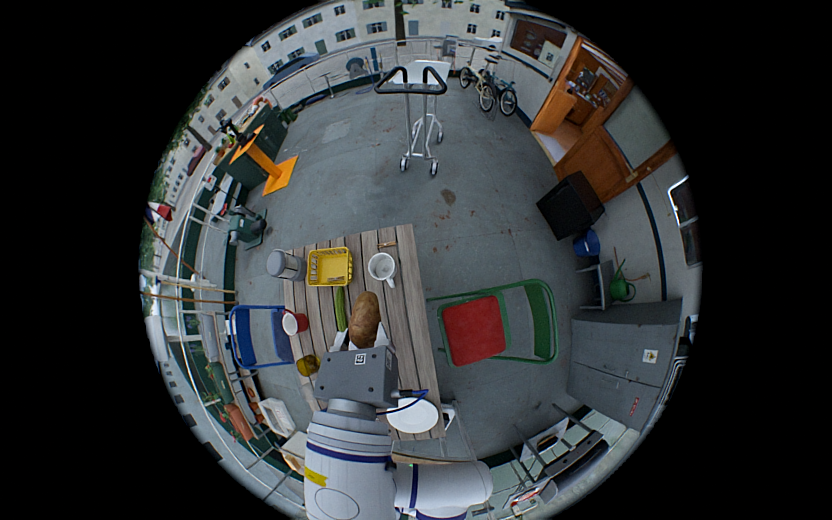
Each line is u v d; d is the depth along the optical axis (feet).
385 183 4.781
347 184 4.805
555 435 2.325
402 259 1.968
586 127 5.514
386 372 0.570
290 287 1.909
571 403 3.376
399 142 5.114
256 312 4.076
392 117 5.448
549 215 4.277
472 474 0.352
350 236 2.020
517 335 4.013
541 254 4.400
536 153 5.171
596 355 2.600
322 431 0.295
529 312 4.116
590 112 4.303
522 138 5.321
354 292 1.904
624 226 2.458
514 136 5.317
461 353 2.479
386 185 4.767
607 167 2.287
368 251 1.986
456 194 4.704
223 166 2.698
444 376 3.856
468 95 5.962
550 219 4.315
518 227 4.539
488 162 4.959
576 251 4.317
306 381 1.679
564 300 4.147
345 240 2.059
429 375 1.737
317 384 0.543
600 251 3.751
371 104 5.754
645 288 1.717
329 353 0.689
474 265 4.348
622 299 2.732
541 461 1.375
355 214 4.609
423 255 4.395
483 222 4.554
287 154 5.290
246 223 3.776
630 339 1.487
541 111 4.138
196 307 3.893
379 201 4.671
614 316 2.438
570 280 4.253
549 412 3.408
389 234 2.020
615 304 3.030
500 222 4.559
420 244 4.444
